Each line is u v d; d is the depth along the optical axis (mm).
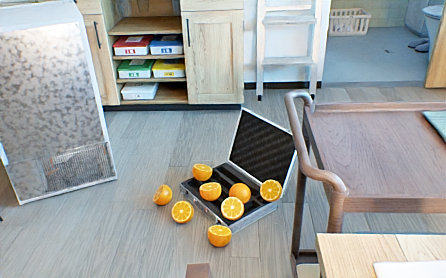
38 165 1839
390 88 2879
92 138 1853
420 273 575
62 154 1829
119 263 1546
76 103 1742
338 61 3423
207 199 1736
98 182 1978
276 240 1615
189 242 1628
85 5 2300
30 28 1527
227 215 1626
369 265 597
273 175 1809
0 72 1559
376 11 4228
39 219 1794
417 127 973
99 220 1771
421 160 849
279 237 1629
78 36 1611
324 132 972
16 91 1617
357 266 597
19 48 1545
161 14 2712
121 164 2161
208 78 2505
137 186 1979
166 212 1797
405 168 826
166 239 1649
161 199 1787
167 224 1728
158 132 2457
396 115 1033
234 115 2616
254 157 1904
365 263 601
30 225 1762
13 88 1607
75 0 2286
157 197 1801
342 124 1004
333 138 945
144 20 2632
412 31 4095
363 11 4135
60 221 1776
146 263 1540
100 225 1742
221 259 1541
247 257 1545
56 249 1627
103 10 2342
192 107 2693
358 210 735
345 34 4049
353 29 4113
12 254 1613
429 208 722
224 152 2220
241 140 1970
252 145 1907
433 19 3023
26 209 1861
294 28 2716
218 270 1494
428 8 3109
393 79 3022
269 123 1812
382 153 879
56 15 1620
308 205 1796
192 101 2591
